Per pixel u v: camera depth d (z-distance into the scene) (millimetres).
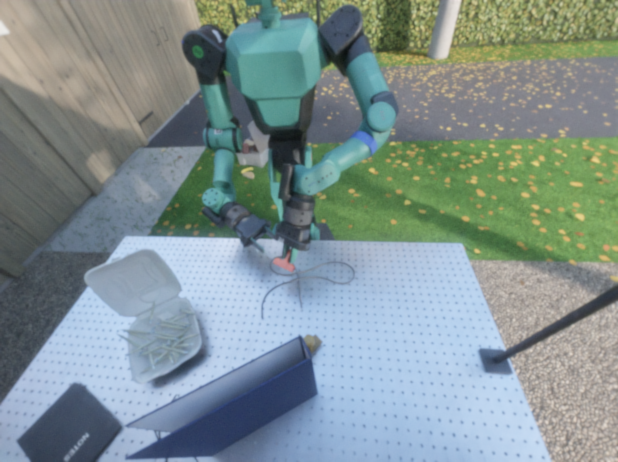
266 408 484
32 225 1966
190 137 3218
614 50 4413
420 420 581
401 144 2751
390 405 604
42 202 2032
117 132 2744
